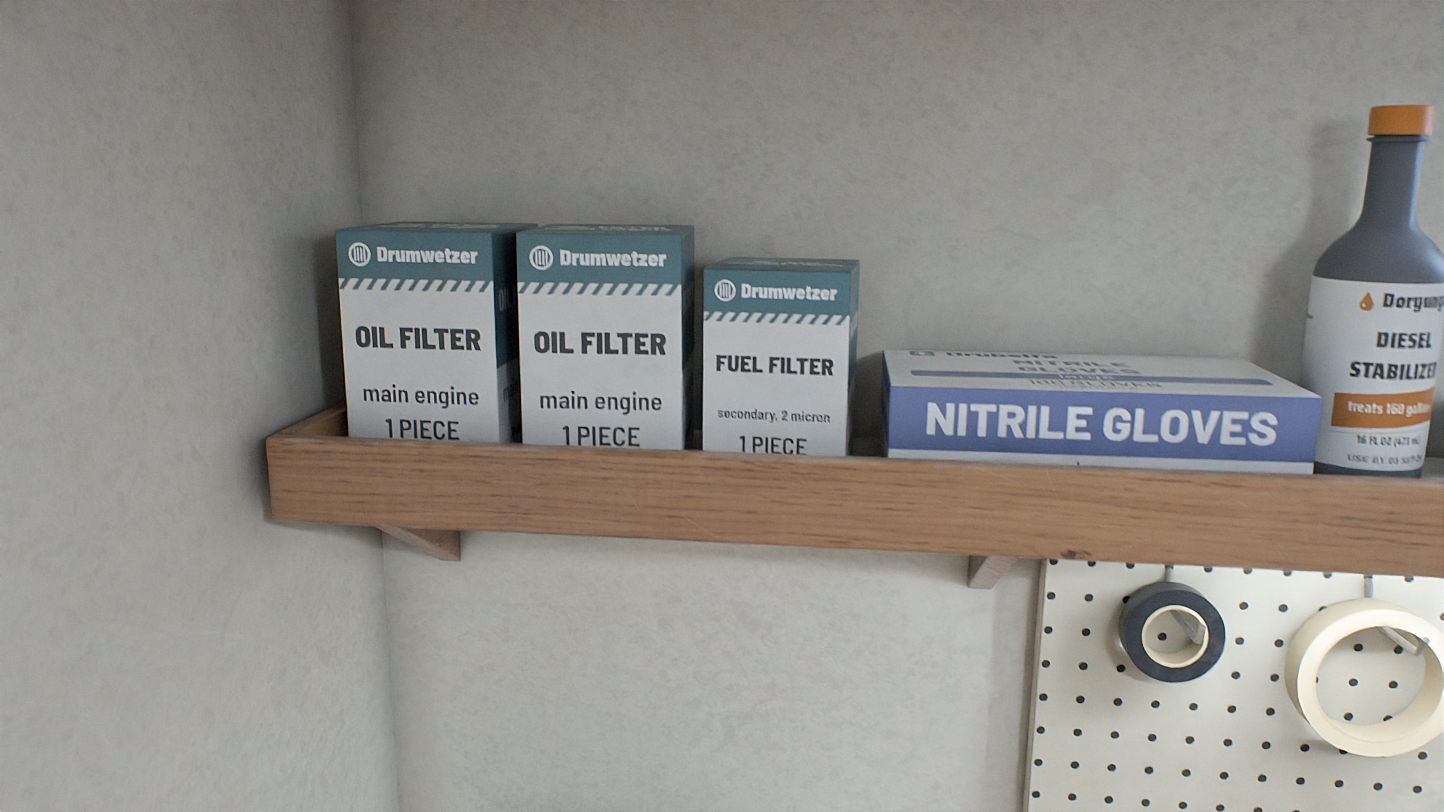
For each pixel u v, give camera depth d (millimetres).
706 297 660
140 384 559
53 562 502
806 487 614
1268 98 709
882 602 814
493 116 774
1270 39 701
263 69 663
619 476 626
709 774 861
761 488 617
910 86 735
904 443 635
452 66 770
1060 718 790
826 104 744
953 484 603
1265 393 612
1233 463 617
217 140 619
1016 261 750
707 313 661
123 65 538
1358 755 768
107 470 537
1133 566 760
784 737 847
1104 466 598
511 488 636
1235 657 764
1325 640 721
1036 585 796
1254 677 766
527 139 775
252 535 669
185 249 593
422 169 789
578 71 760
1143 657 742
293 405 712
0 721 474
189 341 599
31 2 478
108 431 536
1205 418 613
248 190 652
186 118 590
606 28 752
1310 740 770
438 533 799
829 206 758
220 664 639
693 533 628
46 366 494
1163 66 713
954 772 835
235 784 659
